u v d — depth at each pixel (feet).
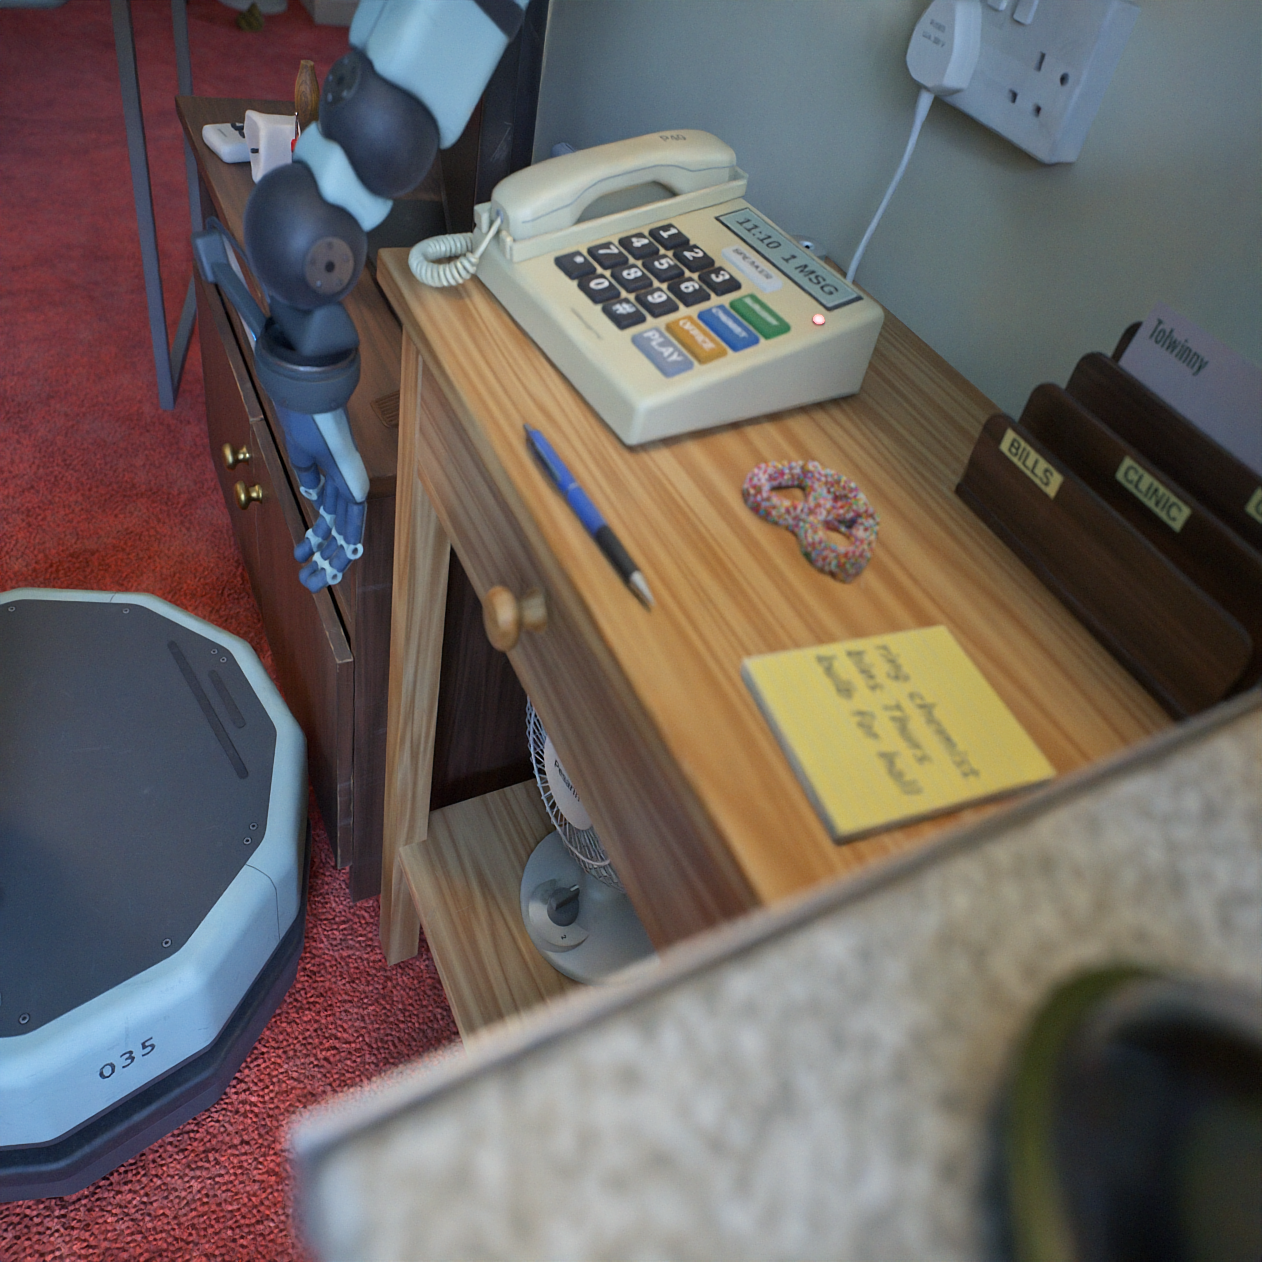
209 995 2.746
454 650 3.247
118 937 2.682
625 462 1.788
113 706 3.197
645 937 3.137
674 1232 0.471
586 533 1.617
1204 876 0.713
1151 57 1.934
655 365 1.817
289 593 3.608
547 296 1.948
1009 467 1.841
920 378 2.308
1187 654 1.577
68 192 7.214
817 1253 0.478
